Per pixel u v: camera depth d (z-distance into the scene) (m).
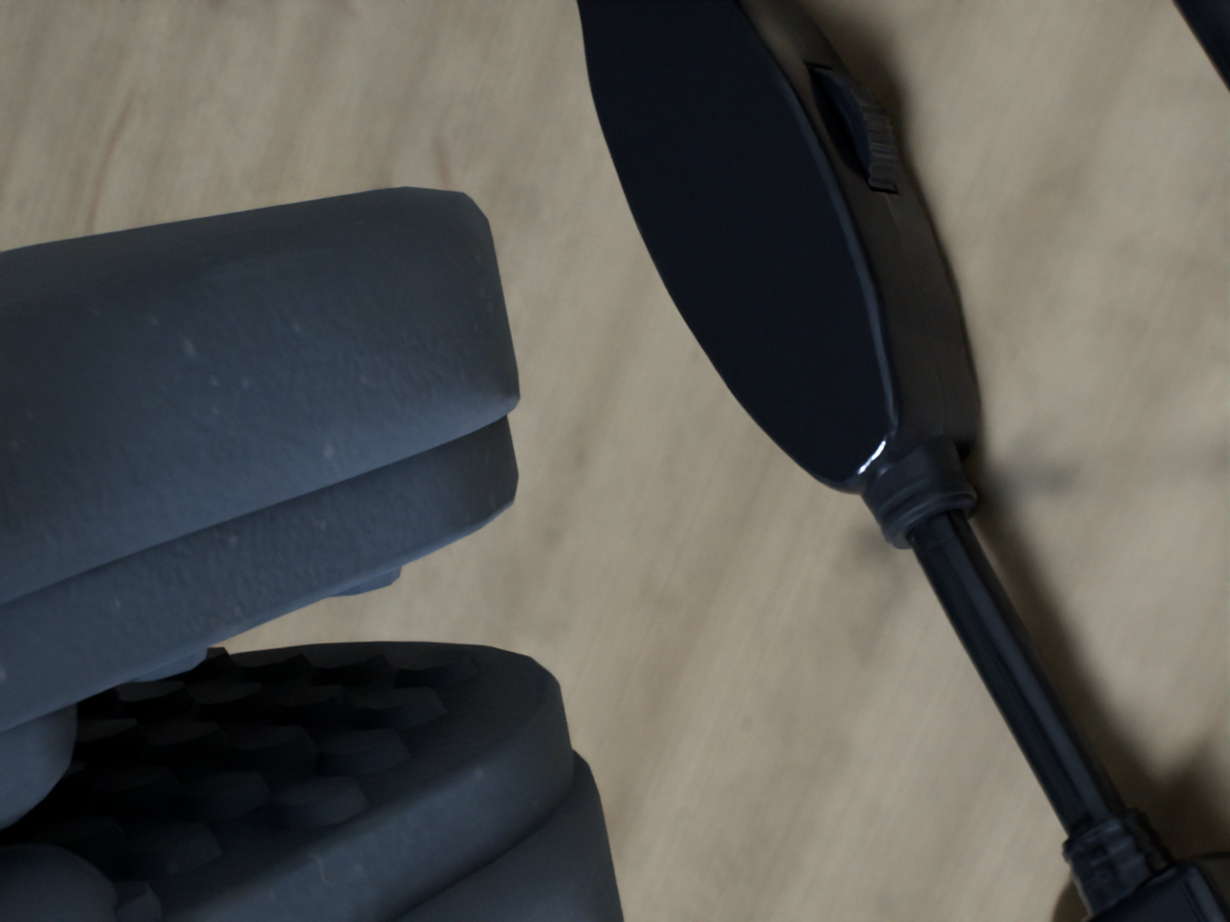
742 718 0.188
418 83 0.218
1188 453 0.160
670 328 0.195
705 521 0.191
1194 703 0.159
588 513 0.201
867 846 0.179
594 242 0.201
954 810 0.173
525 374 0.207
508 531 0.208
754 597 0.187
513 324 0.208
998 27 0.172
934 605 0.175
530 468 0.206
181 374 0.063
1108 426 0.164
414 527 0.070
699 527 0.192
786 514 0.185
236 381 0.064
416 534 0.070
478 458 0.073
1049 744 0.160
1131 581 0.163
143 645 0.061
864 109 0.172
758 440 0.187
